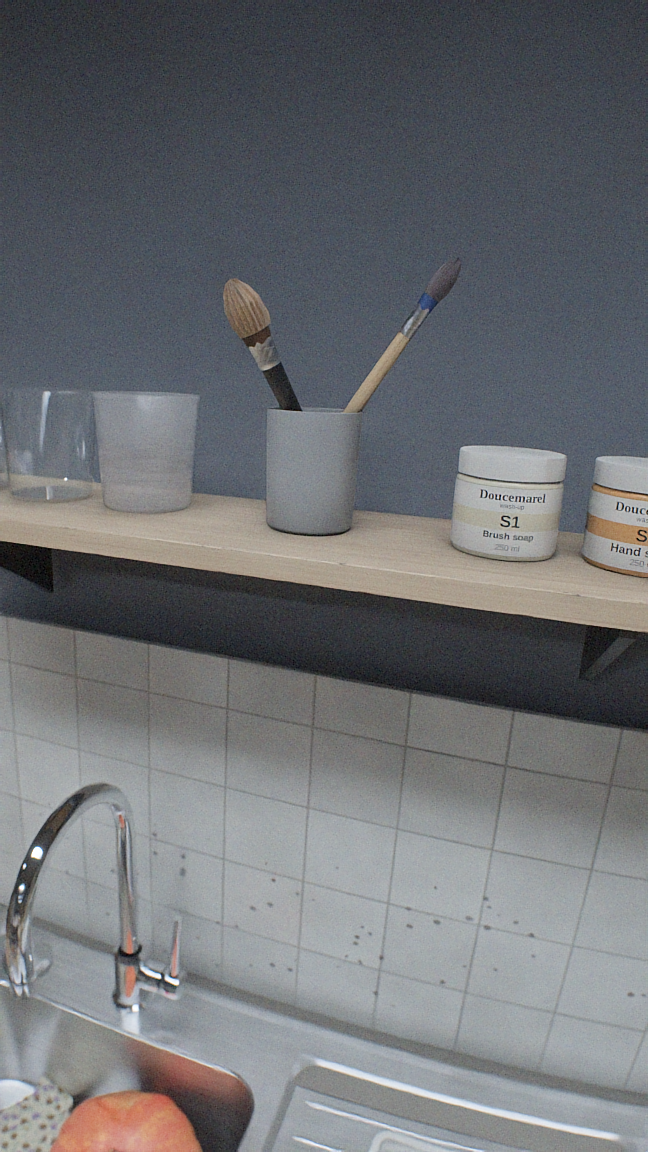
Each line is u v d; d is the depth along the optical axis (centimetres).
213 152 67.9
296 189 66.0
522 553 50.2
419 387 66.0
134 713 81.2
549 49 56.1
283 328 69.2
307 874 77.8
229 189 68.1
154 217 71.3
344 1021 80.7
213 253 70.0
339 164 64.1
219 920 83.6
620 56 54.3
